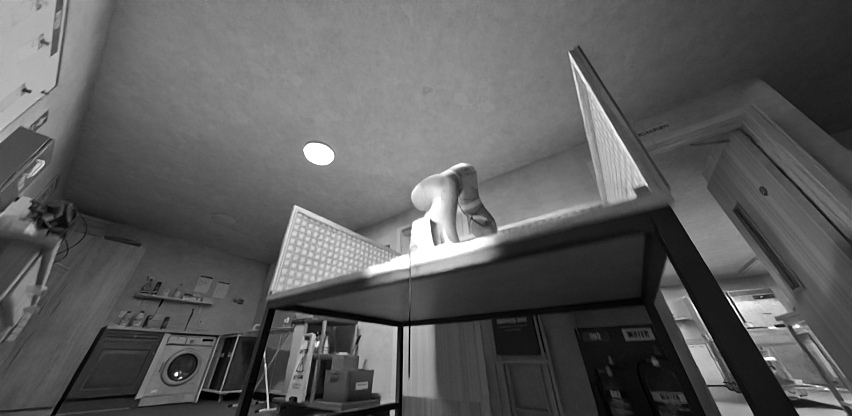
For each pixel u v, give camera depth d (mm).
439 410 2297
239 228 4157
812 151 1615
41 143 1472
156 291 4007
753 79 1941
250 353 4103
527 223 2090
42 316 2941
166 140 2502
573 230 698
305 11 1581
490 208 2858
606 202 1793
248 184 3125
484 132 2420
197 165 2821
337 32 1683
